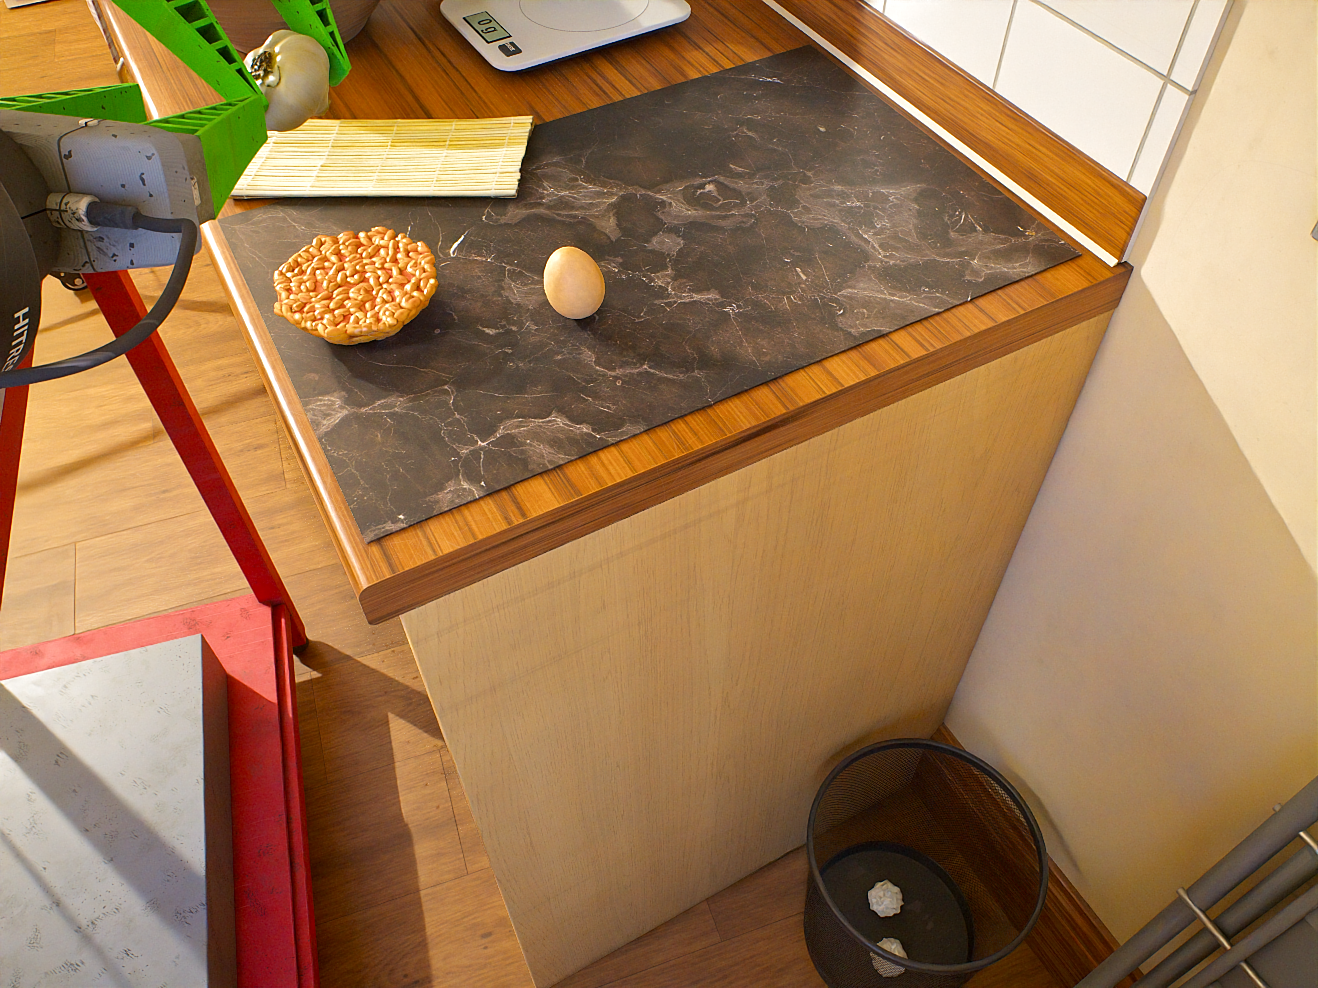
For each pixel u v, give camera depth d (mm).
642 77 994
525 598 713
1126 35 727
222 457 1918
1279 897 836
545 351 750
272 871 1281
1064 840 1219
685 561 782
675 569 782
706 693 958
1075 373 879
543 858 1037
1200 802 977
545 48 991
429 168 884
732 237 832
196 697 1320
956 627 1155
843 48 1005
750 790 1193
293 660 1518
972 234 830
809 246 823
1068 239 828
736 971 1343
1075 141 802
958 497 933
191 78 1003
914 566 989
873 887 1405
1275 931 823
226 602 1533
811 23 1035
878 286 791
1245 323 738
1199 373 790
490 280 801
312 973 1219
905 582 1004
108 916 1150
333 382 732
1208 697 914
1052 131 818
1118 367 861
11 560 1775
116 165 332
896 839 1409
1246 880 961
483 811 902
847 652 1053
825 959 1270
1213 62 684
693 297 786
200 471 1313
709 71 999
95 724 1298
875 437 792
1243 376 756
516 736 840
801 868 1426
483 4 1049
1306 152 652
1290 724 842
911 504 898
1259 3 643
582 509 676
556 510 663
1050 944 1303
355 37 1050
